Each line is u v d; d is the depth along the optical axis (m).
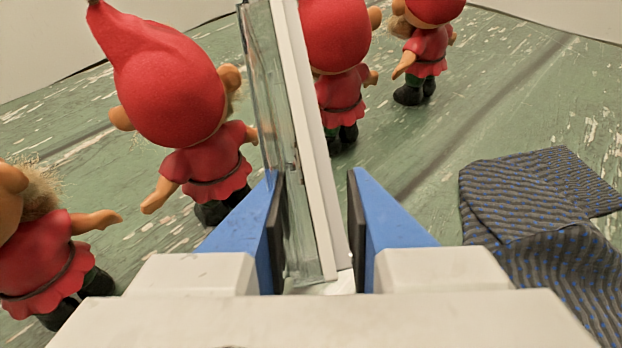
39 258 0.157
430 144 0.295
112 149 0.310
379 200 0.086
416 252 0.058
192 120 0.163
